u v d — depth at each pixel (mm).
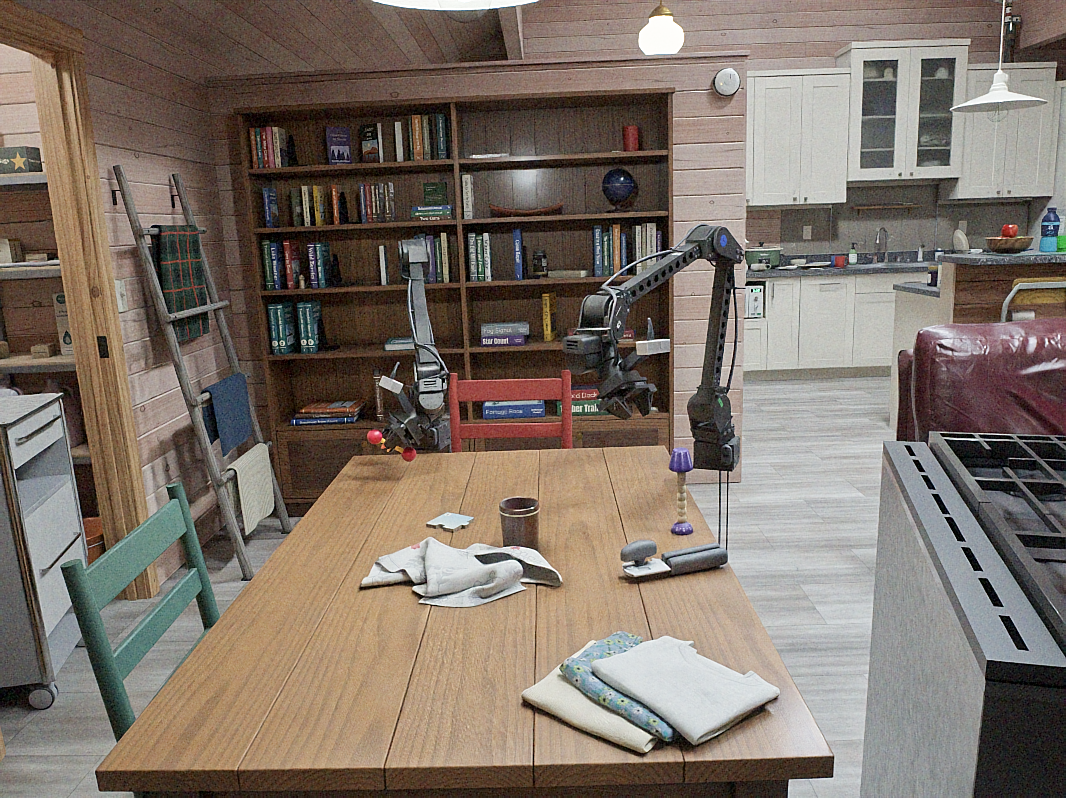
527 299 3900
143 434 3050
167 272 3016
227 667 1115
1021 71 6250
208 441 3056
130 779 902
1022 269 4093
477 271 3629
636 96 3446
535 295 3895
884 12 6500
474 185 3789
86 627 1103
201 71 3666
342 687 1056
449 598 1286
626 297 1588
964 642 788
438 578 1300
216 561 3355
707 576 1343
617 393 1597
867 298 6414
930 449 1360
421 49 5776
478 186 3789
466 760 899
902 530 1180
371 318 3934
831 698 2220
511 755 905
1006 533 926
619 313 1561
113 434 2881
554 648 1134
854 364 6531
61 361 3075
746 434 5005
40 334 3422
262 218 3660
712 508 3743
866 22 6520
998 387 2591
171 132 3349
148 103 3154
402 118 3729
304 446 3752
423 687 1049
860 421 5202
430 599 1295
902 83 6262
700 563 1354
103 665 1118
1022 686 698
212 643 1184
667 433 3708
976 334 2665
